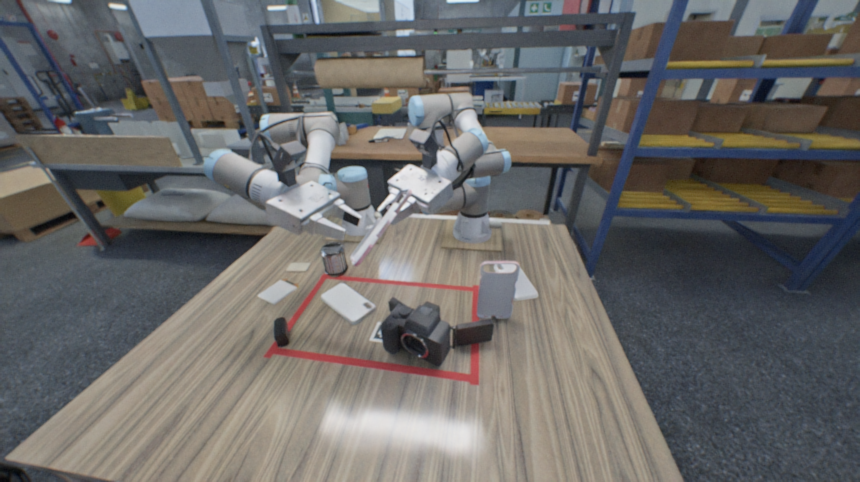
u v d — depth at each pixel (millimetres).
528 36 1446
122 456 467
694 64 1435
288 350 628
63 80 6237
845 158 1540
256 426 501
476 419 503
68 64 10434
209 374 584
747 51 1813
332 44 1569
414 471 443
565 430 486
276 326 634
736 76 1415
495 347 624
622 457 453
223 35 1652
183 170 2049
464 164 610
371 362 600
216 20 1603
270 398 541
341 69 1674
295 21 1654
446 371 580
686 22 1543
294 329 676
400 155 1799
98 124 2334
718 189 2069
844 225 1709
